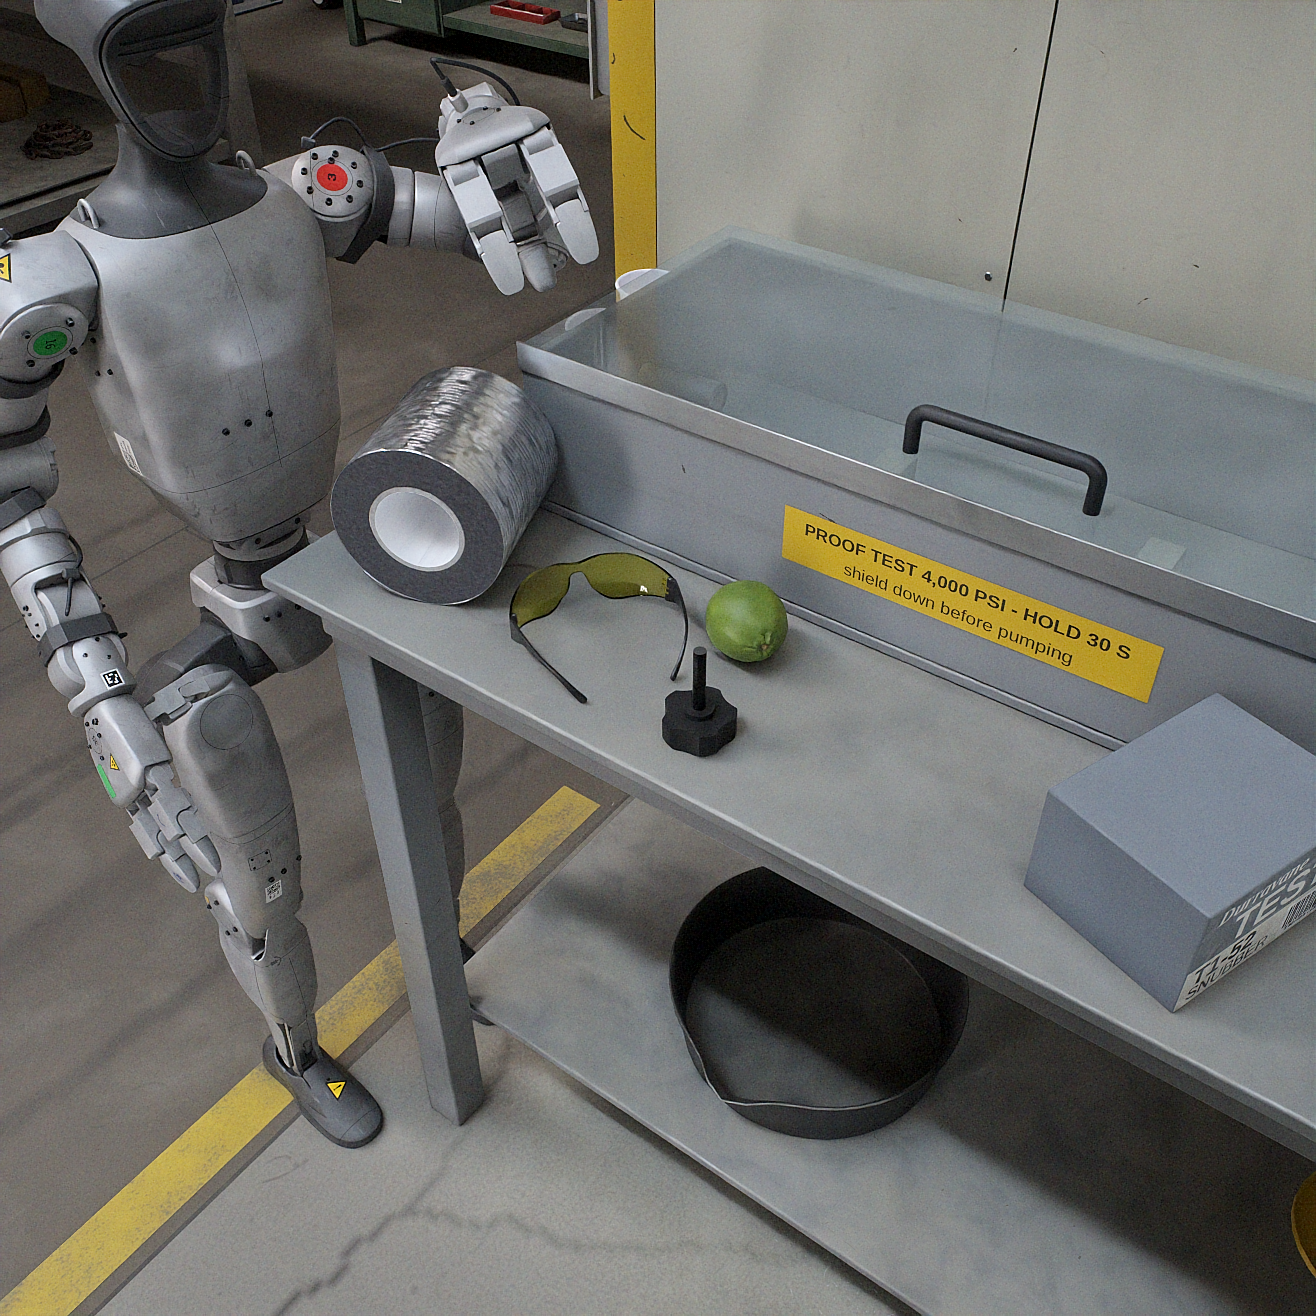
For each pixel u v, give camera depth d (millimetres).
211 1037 1774
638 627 1074
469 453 1025
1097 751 960
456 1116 1654
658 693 1011
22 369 1031
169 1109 1693
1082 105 1137
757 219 1396
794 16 1252
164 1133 1668
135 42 952
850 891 870
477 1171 1625
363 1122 1653
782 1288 1515
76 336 1031
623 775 960
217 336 1073
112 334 1038
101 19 921
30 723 2254
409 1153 1644
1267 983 804
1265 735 842
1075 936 832
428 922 1420
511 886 1971
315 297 1139
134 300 1027
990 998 1578
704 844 1768
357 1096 1674
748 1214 1582
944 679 1022
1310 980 806
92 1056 1754
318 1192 1606
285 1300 1509
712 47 1322
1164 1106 1469
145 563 2611
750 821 908
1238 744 835
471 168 925
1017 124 1179
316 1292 1515
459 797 2114
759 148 1350
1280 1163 1418
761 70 1302
